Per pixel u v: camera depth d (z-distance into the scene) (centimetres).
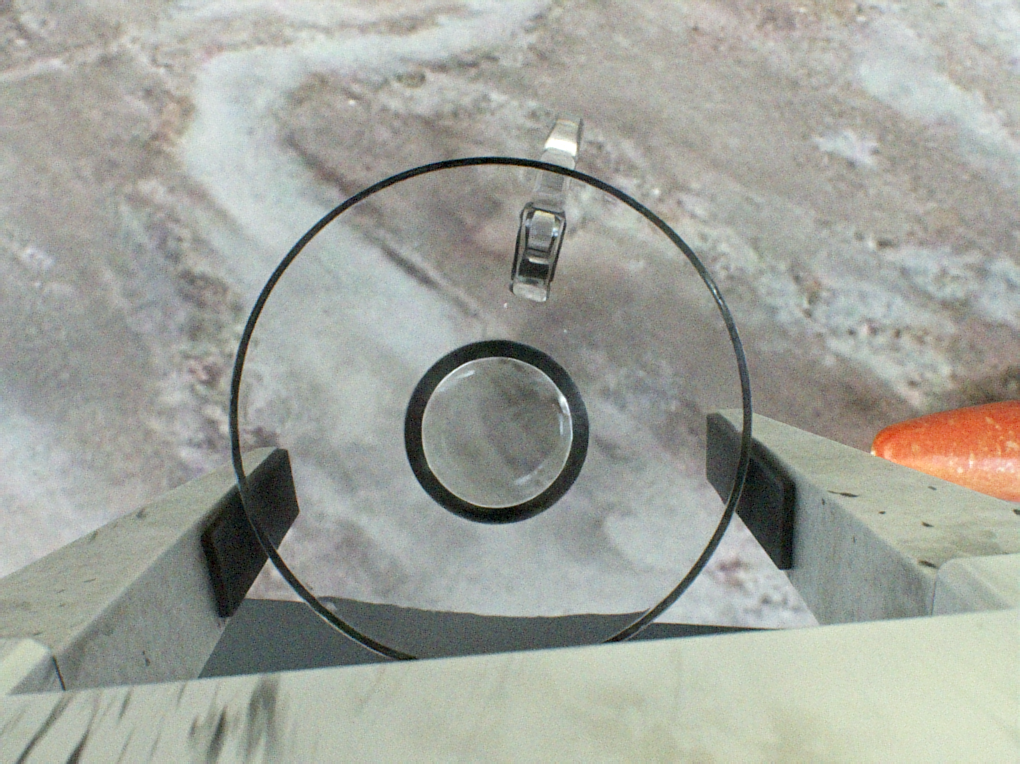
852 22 20.2
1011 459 15.9
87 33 19.6
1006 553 6.7
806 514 9.0
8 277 18.7
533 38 19.9
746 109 19.8
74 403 18.3
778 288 19.1
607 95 19.8
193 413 18.3
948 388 18.9
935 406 18.8
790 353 18.9
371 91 19.6
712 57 20.0
